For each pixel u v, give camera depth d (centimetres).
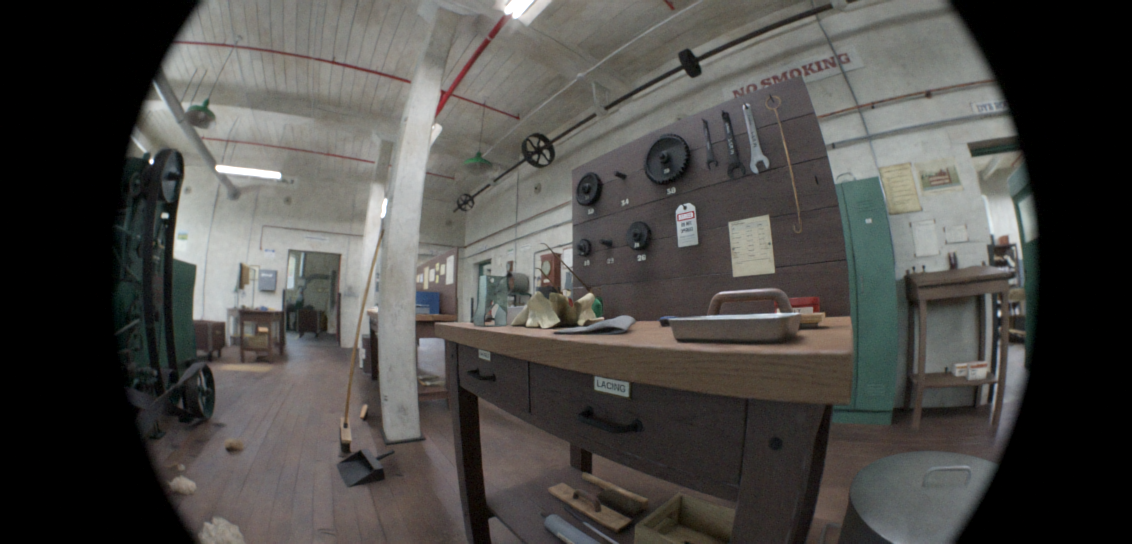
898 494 26.1
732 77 285.9
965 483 17.8
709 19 265.8
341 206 602.5
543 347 52.0
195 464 68.5
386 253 185.3
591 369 43.2
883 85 164.8
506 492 102.5
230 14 123.3
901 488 27.0
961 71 99.1
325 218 575.9
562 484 107.6
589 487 108.0
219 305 393.0
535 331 64.7
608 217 130.6
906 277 157.7
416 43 291.6
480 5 237.5
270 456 110.7
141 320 84.3
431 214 758.2
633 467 41.6
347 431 155.4
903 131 158.0
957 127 116.2
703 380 30.5
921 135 145.3
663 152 106.1
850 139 192.9
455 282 267.0
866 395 152.9
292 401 205.9
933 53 116.8
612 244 127.9
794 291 74.2
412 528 92.1
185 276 160.6
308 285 942.0
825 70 205.2
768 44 248.6
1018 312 232.0
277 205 496.5
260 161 458.8
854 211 170.2
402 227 193.1
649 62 350.8
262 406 174.6
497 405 73.8
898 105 157.4
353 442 160.1
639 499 91.9
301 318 652.9
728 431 31.5
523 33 272.9
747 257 85.5
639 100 389.7
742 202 87.3
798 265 74.7
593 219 137.9
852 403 160.1
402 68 330.1
